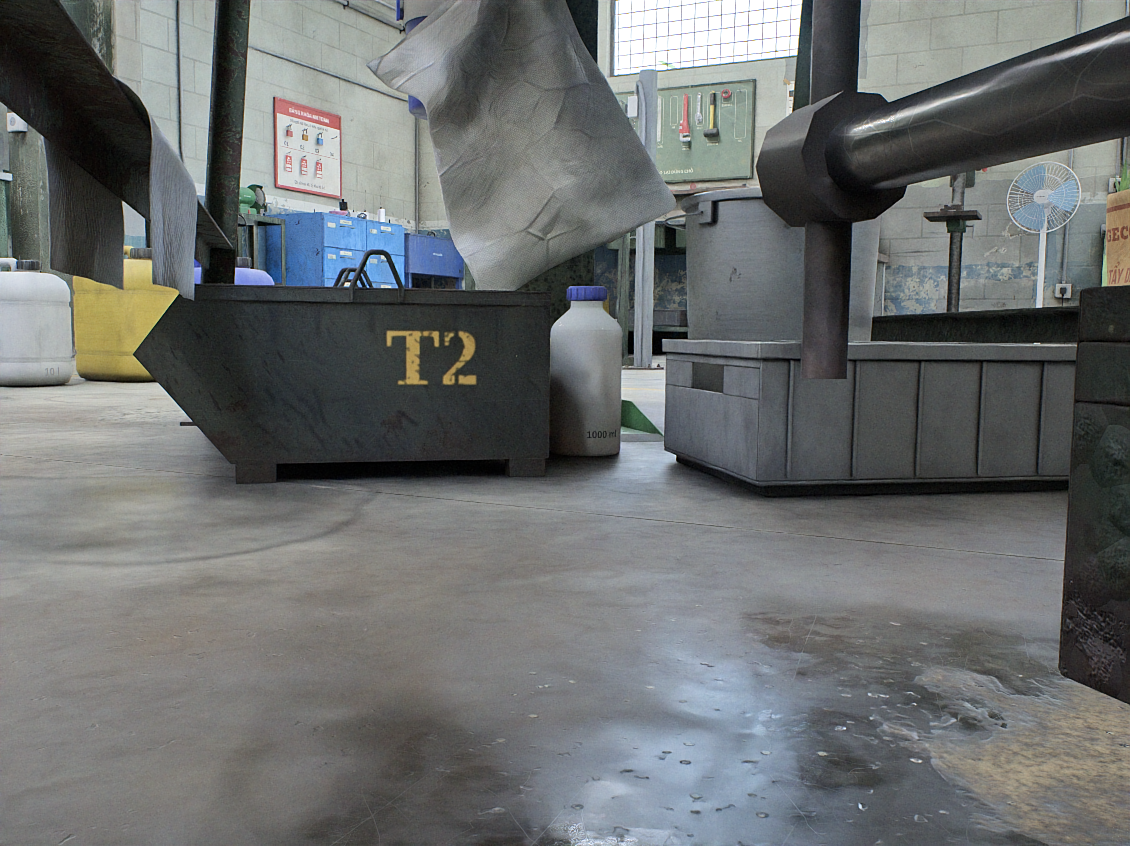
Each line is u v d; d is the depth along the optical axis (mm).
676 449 1233
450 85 1476
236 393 1039
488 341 1100
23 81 570
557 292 1875
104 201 862
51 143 708
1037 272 6532
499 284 1604
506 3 1553
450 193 1569
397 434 1084
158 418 1778
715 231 1488
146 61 6095
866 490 1028
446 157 1538
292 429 1057
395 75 1490
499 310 1099
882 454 1015
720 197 1467
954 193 6398
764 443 989
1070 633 180
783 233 1437
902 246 6887
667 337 7689
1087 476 176
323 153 7502
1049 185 6196
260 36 6903
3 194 4770
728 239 1473
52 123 639
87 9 5151
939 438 1026
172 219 814
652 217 1630
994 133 160
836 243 215
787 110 7159
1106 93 138
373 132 8026
